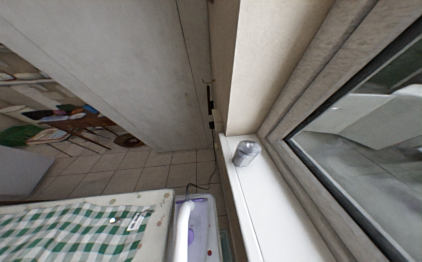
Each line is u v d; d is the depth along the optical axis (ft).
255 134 1.465
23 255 0.924
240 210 0.816
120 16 1.322
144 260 0.900
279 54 0.632
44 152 5.224
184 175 4.132
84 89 2.068
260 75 0.736
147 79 2.025
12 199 3.479
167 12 1.332
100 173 4.291
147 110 2.698
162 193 1.297
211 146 4.957
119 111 2.635
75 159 4.857
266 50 0.607
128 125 3.123
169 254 0.967
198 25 1.458
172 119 3.092
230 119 1.135
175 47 1.645
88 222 1.089
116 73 1.880
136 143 5.293
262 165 1.102
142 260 0.901
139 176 4.150
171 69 1.914
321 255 0.637
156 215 1.133
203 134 4.008
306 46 0.610
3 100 5.737
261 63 0.667
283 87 0.843
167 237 1.037
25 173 3.729
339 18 0.458
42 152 5.227
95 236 1.015
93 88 2.071
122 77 1.948
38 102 6.042
